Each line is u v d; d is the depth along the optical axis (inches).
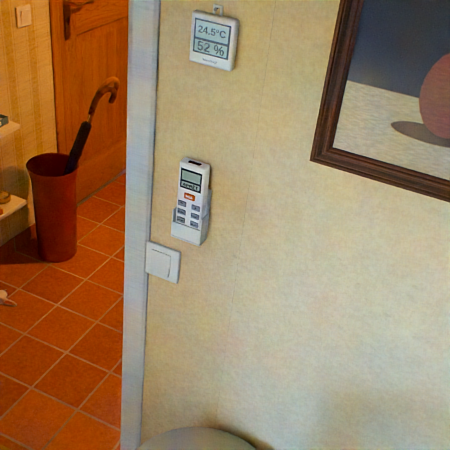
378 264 41.37
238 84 39.58
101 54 121.50
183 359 54.34
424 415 45.70
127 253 50.55
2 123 89.05
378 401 46.97
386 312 42.89
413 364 43.98
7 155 105.15
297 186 41.23
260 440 54.94
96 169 132.33
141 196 46.93
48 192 104.80
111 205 131.10
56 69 108.94
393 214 39.19
